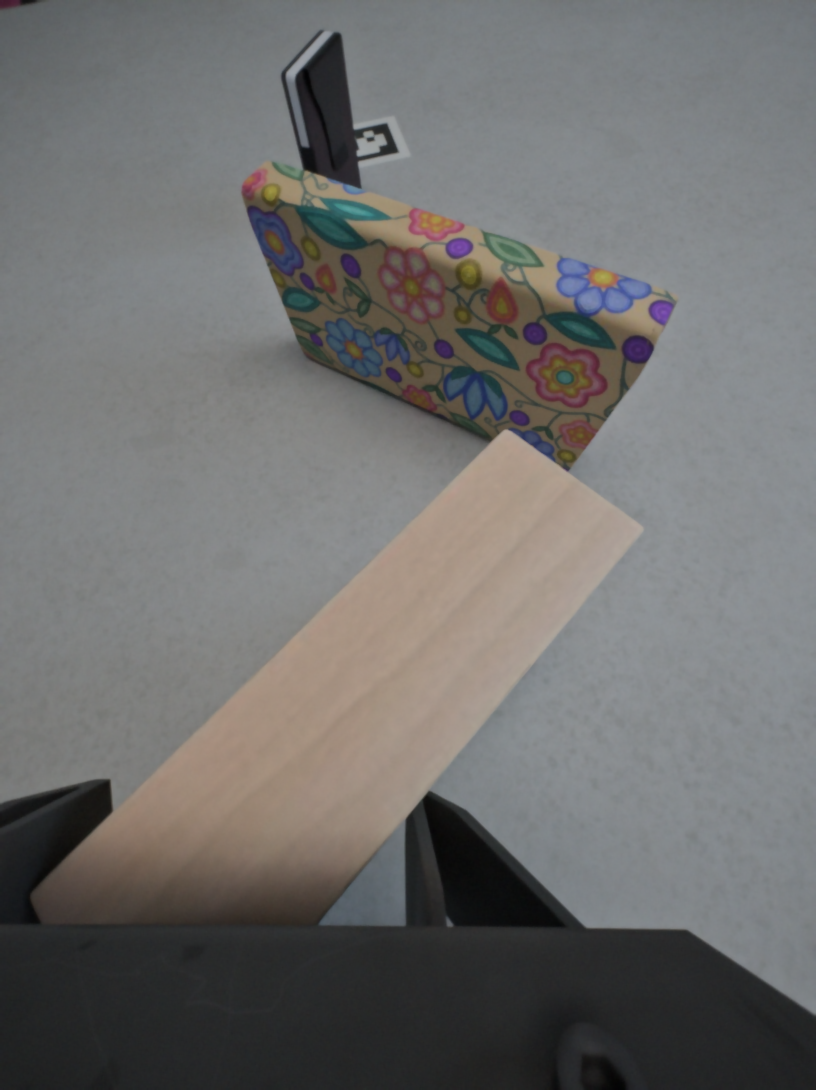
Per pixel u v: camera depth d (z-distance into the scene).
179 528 0.233
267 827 0.071
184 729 0.195
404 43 0.411
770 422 0.237
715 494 0.223
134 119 0.388
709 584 0.206
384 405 0.256
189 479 0.244
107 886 0.069
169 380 0.272
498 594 0.083
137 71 0.419
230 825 0.071
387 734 0.075
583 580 0.083
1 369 0.284
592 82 0.369
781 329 0.261
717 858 0.167
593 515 0.088
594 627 0.202
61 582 0.225
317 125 0.261
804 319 0.262
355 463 0.242
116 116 0.391
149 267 0.313
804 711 0.184
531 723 0.188
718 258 0.285
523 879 0.067
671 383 0.251
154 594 0.220
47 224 0.338
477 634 0.080
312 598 0.215
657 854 0.169
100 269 0.315
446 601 0.083
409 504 0.231
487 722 0.189
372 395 0.259
